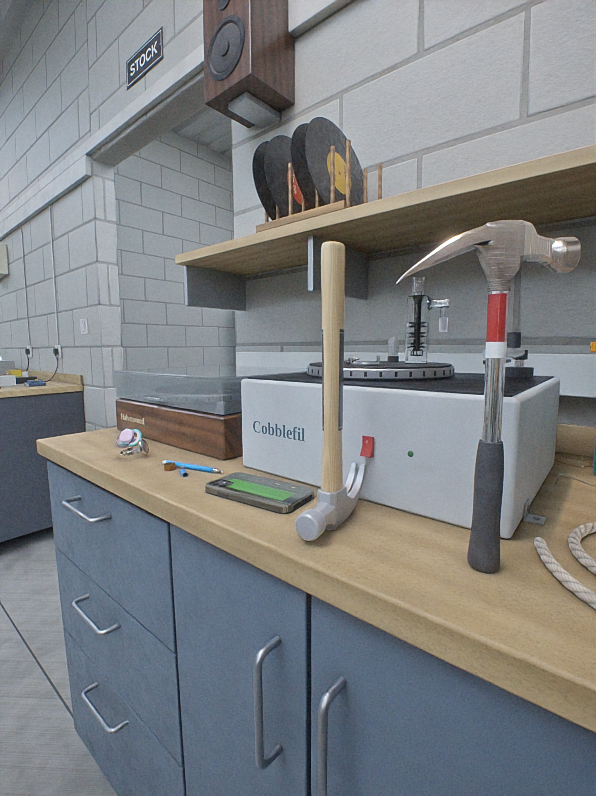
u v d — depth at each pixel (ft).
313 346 3.884
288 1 3.560
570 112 2.392
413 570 1.234
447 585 1.152
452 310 2.988
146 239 12.393
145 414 3.015
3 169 9.817
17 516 6.904
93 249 6.823
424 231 2.720
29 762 3.340
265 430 2.170
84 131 6.680
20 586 5.944
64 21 6.863
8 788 3.121
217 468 2.300
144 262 12.404
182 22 4.727
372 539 1.438
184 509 1.737
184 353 13.793
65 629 3.211
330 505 1.490
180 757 2.110
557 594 1.097
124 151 6.327
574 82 2.358
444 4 2.794
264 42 3.376
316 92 3.580
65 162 7.050
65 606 3.132
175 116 5.376
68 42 6.821
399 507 1.684
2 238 10.252
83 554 2.740
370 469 1.759
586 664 0.846
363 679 1.240
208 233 14.184
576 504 1.725
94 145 6.264
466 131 2.795
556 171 1.761
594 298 2.412
